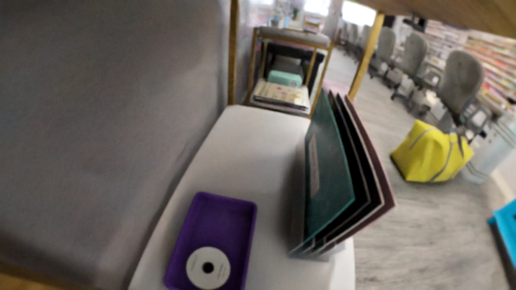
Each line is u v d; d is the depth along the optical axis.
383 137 1.109
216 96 0.609
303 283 0.253
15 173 0.057
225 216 0.340
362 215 0.182
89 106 0.149
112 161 0.207
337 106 0.302
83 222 0.150
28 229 0.064
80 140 0.144
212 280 0.230
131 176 0.256
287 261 0.285
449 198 0.697
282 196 0.395
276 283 0.253
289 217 0.356
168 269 0.225
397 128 1.262
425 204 0.672
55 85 0.093
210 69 0.494
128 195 0.252
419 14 0.182
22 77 0.052
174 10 0.242
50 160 0.102
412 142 0.753
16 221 0.051
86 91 0.138
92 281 0.144
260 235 0.321
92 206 0.170
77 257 0.128
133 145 0.251
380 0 0.233
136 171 0.269
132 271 0.254
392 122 1.332
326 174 0.245
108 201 0.203
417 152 0.718
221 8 0.423
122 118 0.213
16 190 0.057
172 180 0.413
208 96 0.536
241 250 0.292
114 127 0.201
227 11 0.471
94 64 0.137
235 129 0.561
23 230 0.057
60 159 0.116
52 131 0.101
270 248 0.303
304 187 0.358
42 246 0.077
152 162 0.315
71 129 0.128
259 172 0.441
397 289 0.378
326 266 0.277
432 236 0.522
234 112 0.636
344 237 0.238
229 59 0.542
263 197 0.388
